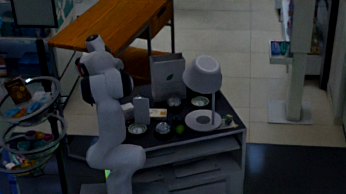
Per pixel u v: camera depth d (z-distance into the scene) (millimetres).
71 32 3943
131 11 4211
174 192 3009
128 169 2433
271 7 6606
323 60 4930
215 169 3042
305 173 4130
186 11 6584
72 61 5069
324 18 5201
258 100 4961
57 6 4601
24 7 2707
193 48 5811
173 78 3077
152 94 3193
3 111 3192
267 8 6586
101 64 2333
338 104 4512
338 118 4571
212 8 6633
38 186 4100
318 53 5035
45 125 4741
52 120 3023
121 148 2428
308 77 5261
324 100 4929
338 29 4600
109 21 4075
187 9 6631
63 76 4828
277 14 6439
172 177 3018
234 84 5197
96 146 2412
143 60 4638
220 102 3117
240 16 6425
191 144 2981
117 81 2291
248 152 4356
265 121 4693
